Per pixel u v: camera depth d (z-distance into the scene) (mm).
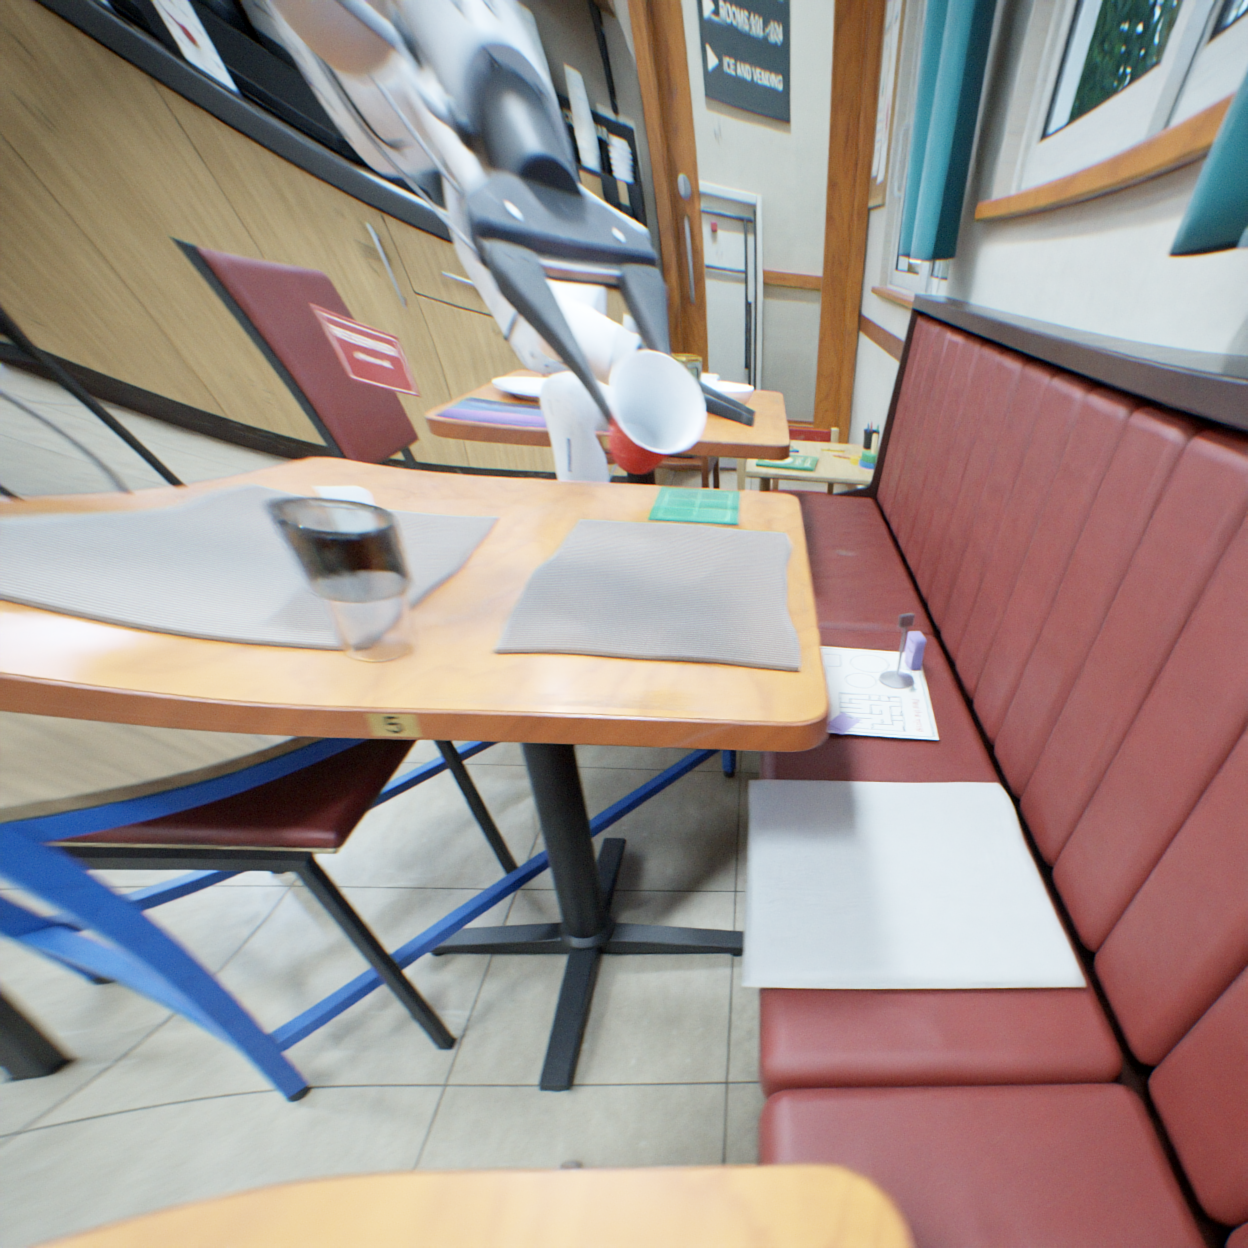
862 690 1282
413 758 1784
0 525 723
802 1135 635
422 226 3060
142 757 806
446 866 1498
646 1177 307
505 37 564
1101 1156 640
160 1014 1192
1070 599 956
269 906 1374
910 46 2912
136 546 749
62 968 1260
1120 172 1069
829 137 3469
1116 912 796
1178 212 978
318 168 3028
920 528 1753
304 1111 1071
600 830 1452
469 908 1236
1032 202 1368
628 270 612
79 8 2981
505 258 558
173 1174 1016
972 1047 721
